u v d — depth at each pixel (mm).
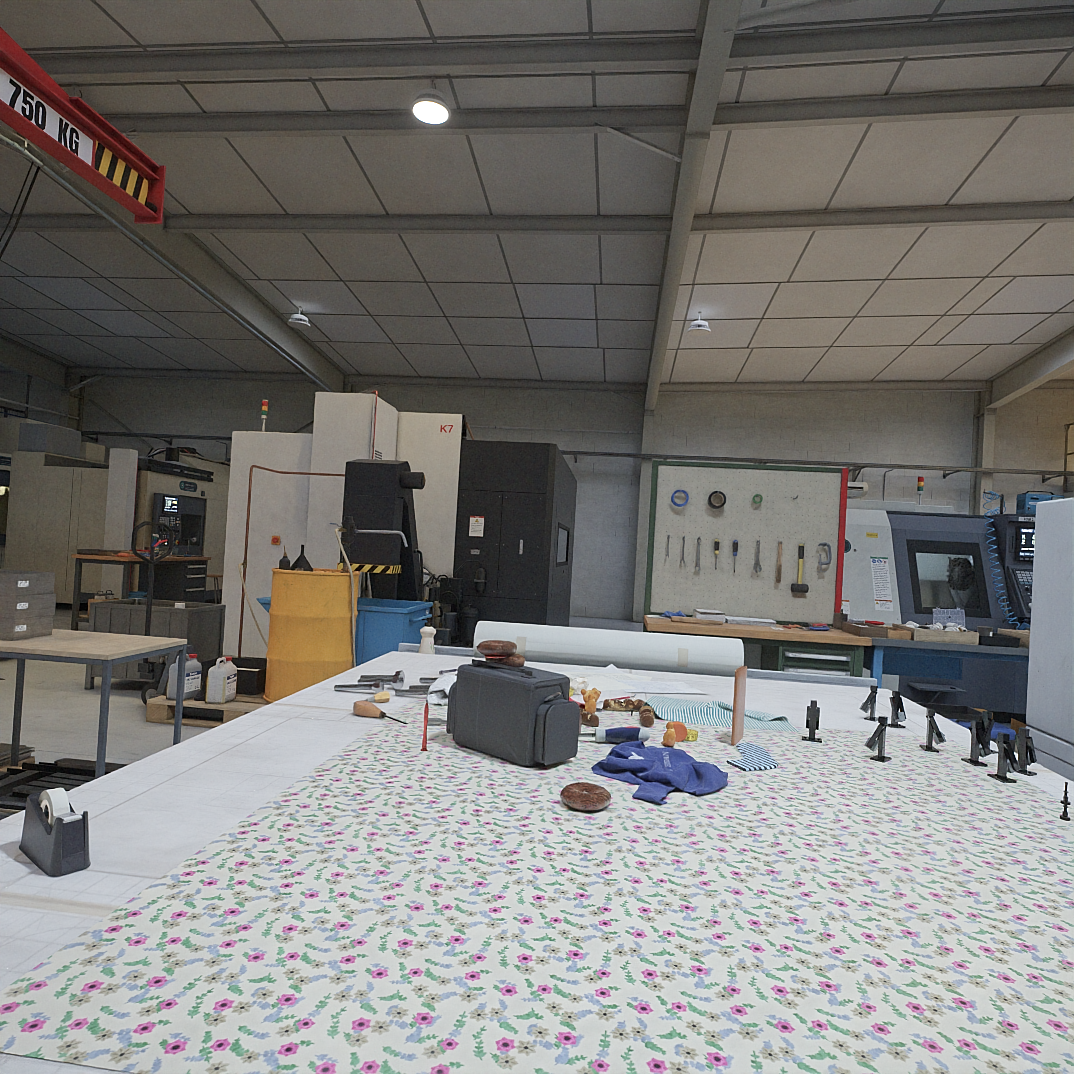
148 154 7146
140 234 7784
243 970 721
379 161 7004
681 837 1130
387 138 6646
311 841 1035
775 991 738
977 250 8129
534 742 1448
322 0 4961
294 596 4542
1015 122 6046
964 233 7783
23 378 15052
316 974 721
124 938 765
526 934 819
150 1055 598
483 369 12975
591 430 13569
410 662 2635
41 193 8011
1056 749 2080
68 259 9630
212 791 1215
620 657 2840
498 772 1403
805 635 4003
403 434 6984
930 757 1706
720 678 2678
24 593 2759
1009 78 5561
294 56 5547
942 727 2051
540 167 6922
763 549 4606
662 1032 664
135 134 6546
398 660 2664
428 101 5681
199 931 787
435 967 745
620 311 10091
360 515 5493
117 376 14357
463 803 1223
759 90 5761
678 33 5131
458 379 13539
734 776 1466
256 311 10426
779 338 10845
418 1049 623
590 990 721
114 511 9502
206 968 721
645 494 13086
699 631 4071
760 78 5633
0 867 907
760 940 835
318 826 1091
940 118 5767
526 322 10720
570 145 6568
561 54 5301
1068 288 8996
